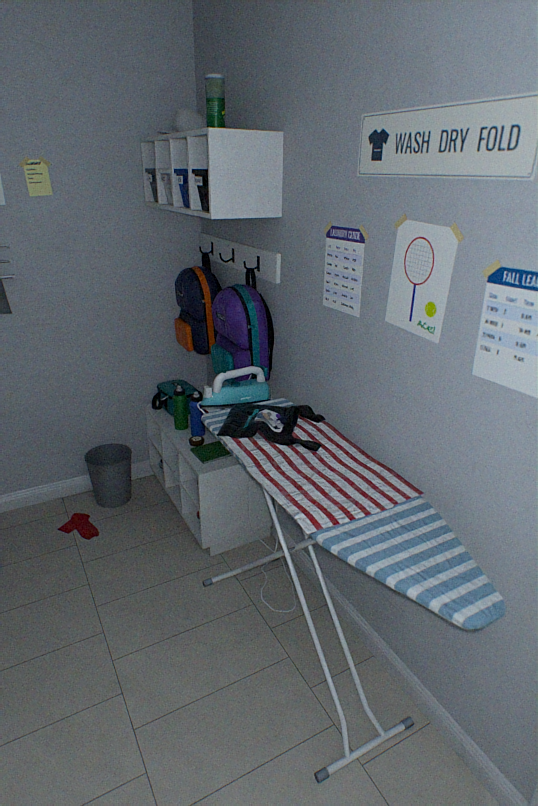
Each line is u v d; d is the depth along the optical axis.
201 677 1.917
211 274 2.617
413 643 1.797
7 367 2.565
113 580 2.362
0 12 2.061
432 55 1.274
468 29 1.176
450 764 1.649
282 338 2.214
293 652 2.024
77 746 1.681
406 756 1.669
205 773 1.612
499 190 1.183
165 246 2.722
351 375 1.823
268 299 2.259
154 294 2.788
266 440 1.771
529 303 1.168
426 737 1.727
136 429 3.035
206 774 1.610
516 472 1.287
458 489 1.471
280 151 1.933
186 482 2.608
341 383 1.887
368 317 1.681
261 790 1.571
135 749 1.675
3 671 1.926
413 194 1.413
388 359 1.632
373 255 1.603
